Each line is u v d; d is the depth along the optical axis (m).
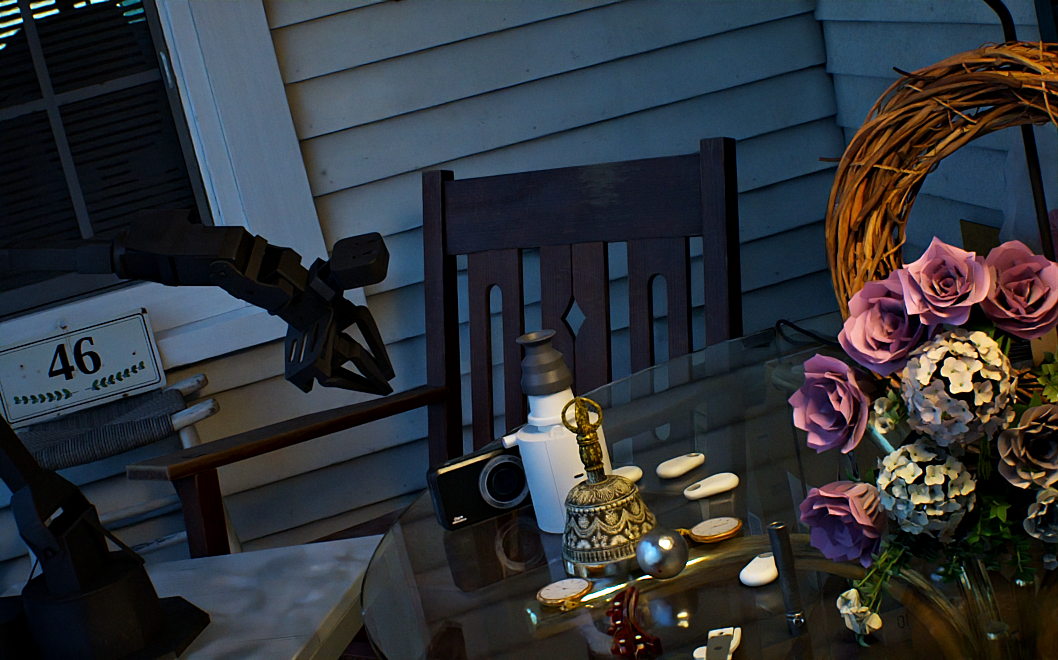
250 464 3.376
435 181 2.952
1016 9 2.771
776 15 3.491
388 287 3.381
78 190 3.243
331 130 3.304
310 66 3.277
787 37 3.514
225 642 1.732
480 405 2.912
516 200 2.866
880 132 1.508
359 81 3.313
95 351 3.203
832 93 3.555
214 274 1.646
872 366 1.319
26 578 3.301
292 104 3.287
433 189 2.954
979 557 1.308
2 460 1.721
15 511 1.716
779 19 3.508
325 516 3.423
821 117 3.550
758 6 3.483
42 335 3.189
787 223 3.572
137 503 3.330
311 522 3.433
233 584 1.892
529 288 3.458
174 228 1.664
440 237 2.945
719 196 2.609
